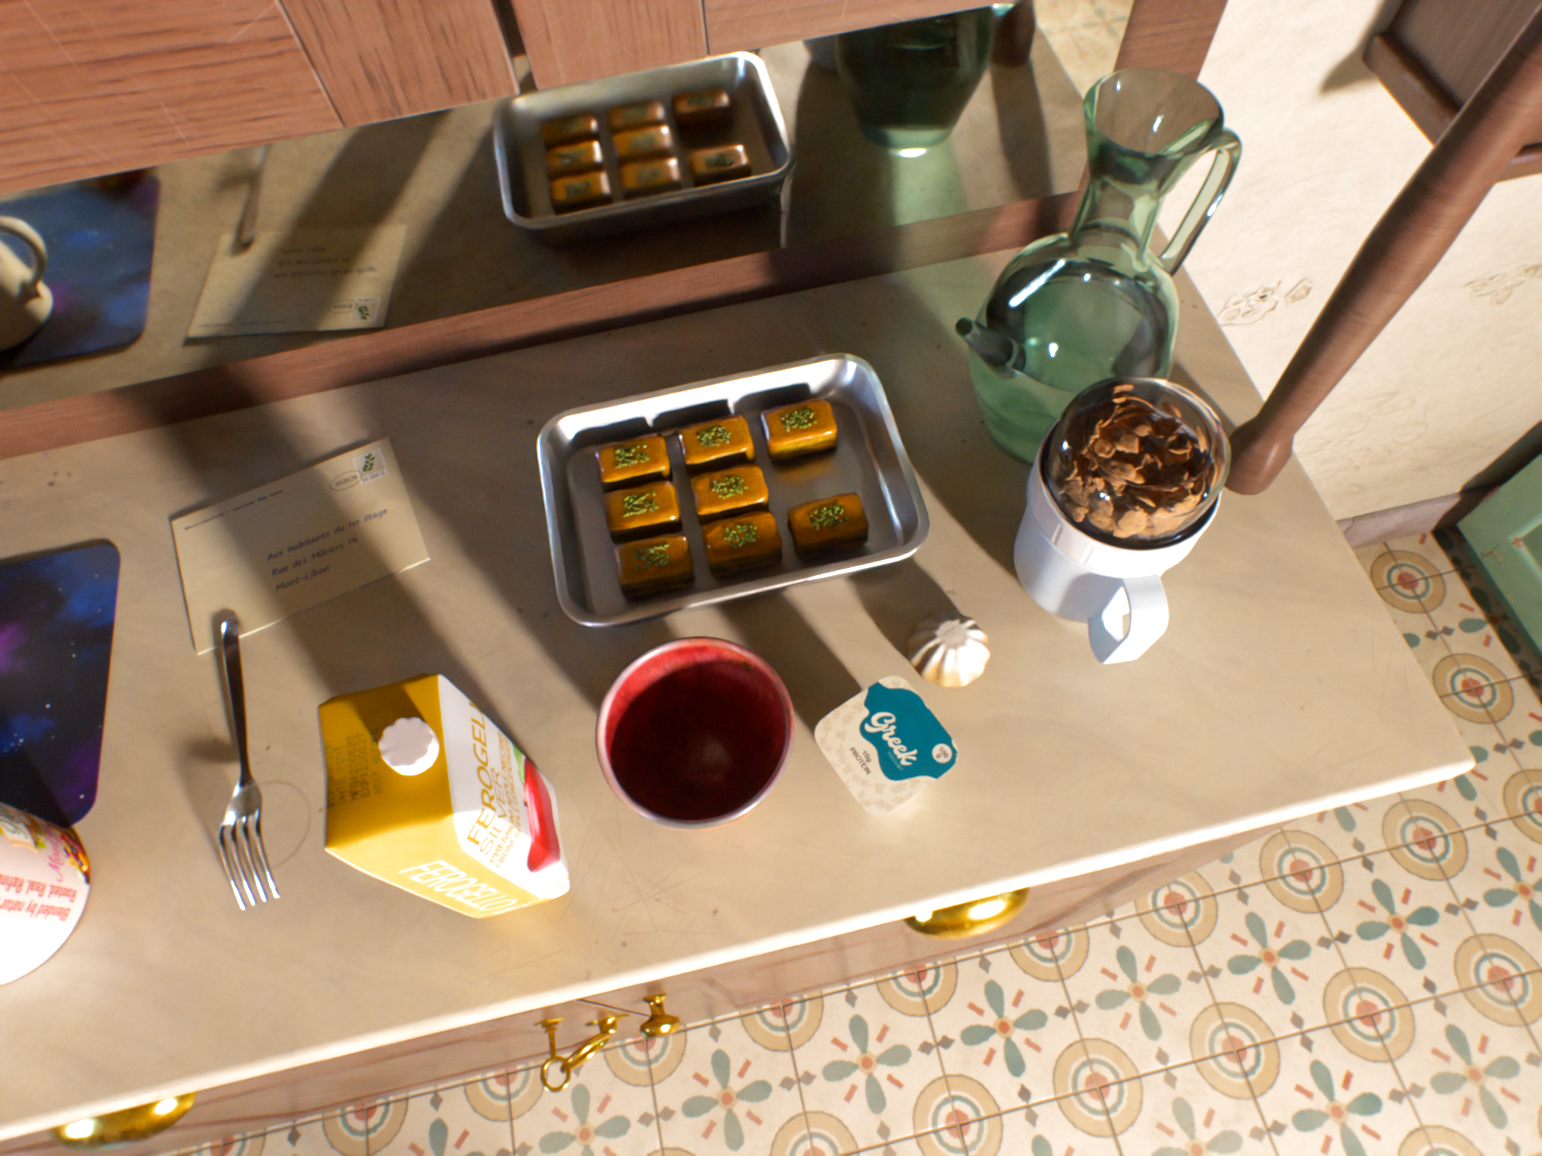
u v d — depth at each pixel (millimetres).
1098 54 598
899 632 597
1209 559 609
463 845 383
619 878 538
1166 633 588
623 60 259
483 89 258
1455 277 990
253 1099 822
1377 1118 1242
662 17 251
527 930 527
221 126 251
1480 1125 1233
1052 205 708
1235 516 622
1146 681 574
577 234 633
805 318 719
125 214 547
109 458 693
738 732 551
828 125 601
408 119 535
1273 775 544
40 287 576
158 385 668
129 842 561
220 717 595
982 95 606
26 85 231
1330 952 1336
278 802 568
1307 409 554
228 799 570
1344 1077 1266
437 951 524
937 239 714
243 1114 944
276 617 623
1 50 224
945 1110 1274
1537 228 946
